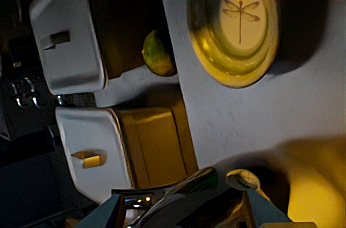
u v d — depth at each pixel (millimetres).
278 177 237
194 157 578
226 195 229
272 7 231
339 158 247
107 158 601
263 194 227
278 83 275
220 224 215
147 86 648
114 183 604
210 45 306
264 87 287
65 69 669
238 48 287
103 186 656
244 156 264
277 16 230
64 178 5410
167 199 246
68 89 673
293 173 241
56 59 700
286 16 254
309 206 225
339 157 247
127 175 538
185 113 568
